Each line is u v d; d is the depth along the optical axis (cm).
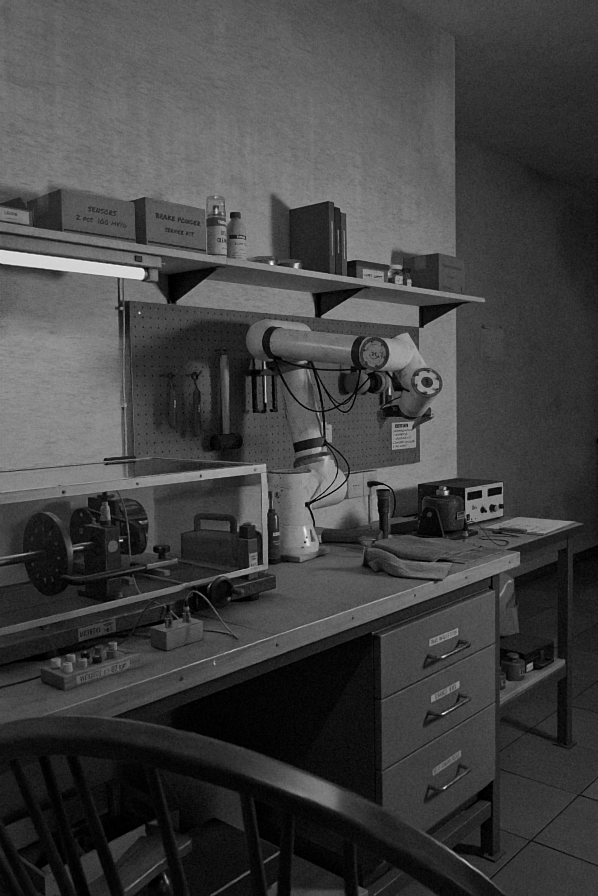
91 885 99.2
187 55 222.5
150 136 214.0
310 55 260.5
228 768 53.2
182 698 134.9
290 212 250.7
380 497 235.5
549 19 311.7
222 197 233.9
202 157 227.8
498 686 218.1
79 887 64.3
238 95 237.4
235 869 160.6
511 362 507.3
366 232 285.8
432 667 189.8
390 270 280.0
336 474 216.5
